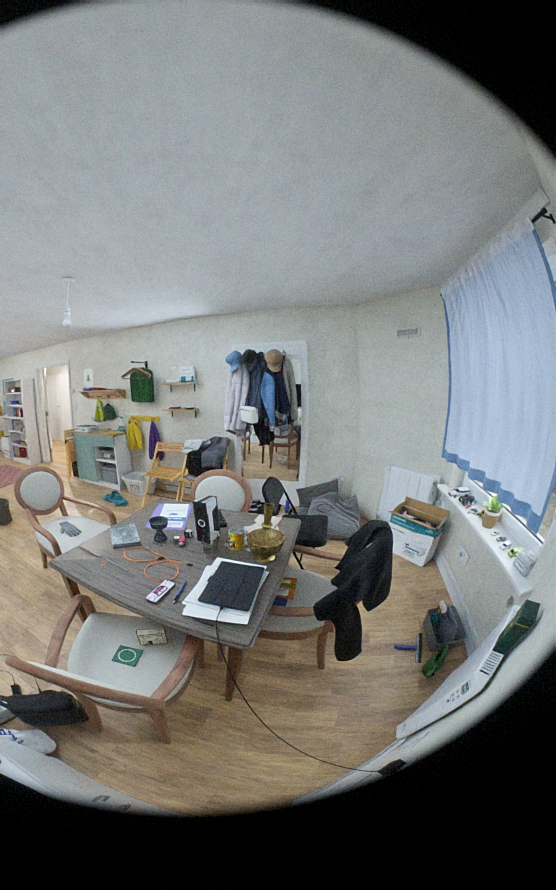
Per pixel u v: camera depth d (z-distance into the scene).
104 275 1.688
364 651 0.775
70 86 0.246
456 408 1.334
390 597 1.139
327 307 2.514
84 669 0.562
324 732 0.320
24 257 1.218
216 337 3.095
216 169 0.695
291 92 0.290
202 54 0.183
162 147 0.569
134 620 0.880
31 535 2.232
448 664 0.391
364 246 1.170
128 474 3.621
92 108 0.351
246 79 0.266
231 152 0.596
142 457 3.731
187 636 0.680
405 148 0.373
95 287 1.905
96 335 3.904
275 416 2.573
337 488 2.537
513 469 0.647
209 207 0.959
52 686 0.640
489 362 0.913
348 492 2.579
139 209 0.949
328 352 2.571
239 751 0.307
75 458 4.093
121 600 0.765
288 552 1.028
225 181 0.768
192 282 1.957
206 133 0.505
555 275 0.317
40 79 0.188
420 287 1.606
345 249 1.252
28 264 1.317
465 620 0.591
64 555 1.025
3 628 0.979
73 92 0.272
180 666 0.538
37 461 4.751
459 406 1.309
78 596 0.871
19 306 2.072
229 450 3.161
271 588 0.802
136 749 0.322
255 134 0.496
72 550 1.075
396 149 0.397
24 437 5.052
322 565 1.704
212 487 1.736
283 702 0.579
